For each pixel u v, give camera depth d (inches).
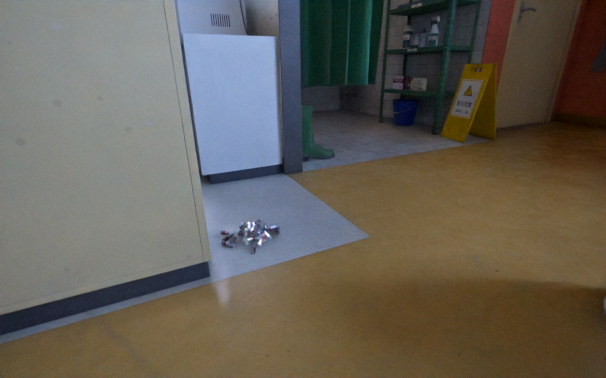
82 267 28.99
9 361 25.64
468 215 50.12
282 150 68.87
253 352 26.24
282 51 60.94
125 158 27.71
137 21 24.98
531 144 95.41
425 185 63.06
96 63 24.66
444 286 33.93
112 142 26.87
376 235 44.40
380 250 40.74
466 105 98.03
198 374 24.40
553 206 53.05
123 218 29.23
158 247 31.61
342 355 25.89
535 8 106.96
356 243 42.42
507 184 63.17
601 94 119.22
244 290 33.61
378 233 44.93
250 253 40.26
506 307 30.89
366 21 68.55
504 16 101.02
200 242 33.50
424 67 124.42
